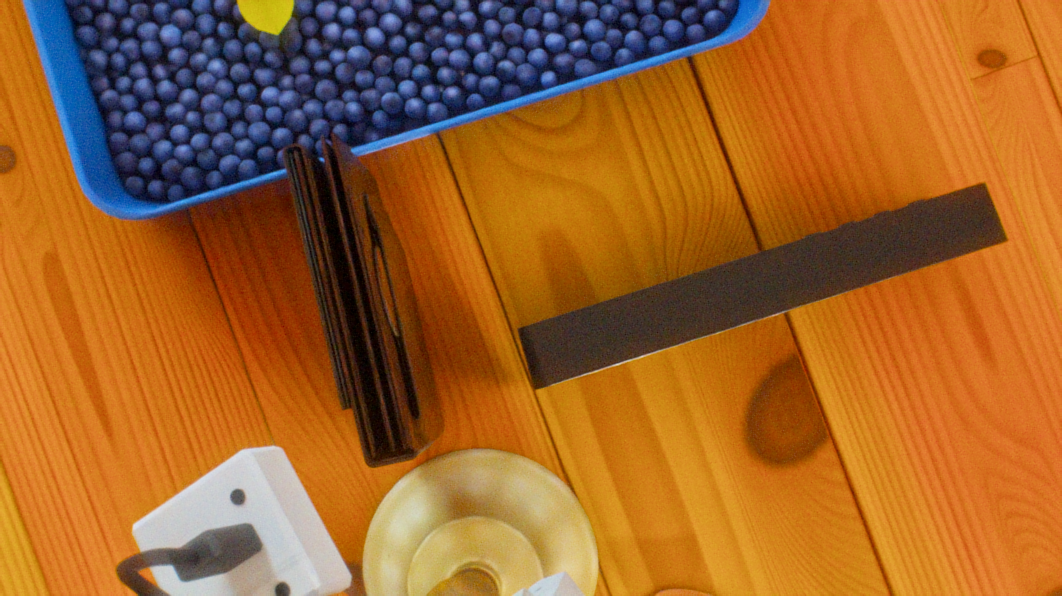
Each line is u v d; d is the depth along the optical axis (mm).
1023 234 621
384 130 616
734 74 623
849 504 617
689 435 618
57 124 622
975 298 620
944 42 623
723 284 557
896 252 556
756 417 618
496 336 619
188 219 621
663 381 619
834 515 617
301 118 601
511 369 619
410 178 621
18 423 618
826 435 618
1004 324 619
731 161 622
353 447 618
